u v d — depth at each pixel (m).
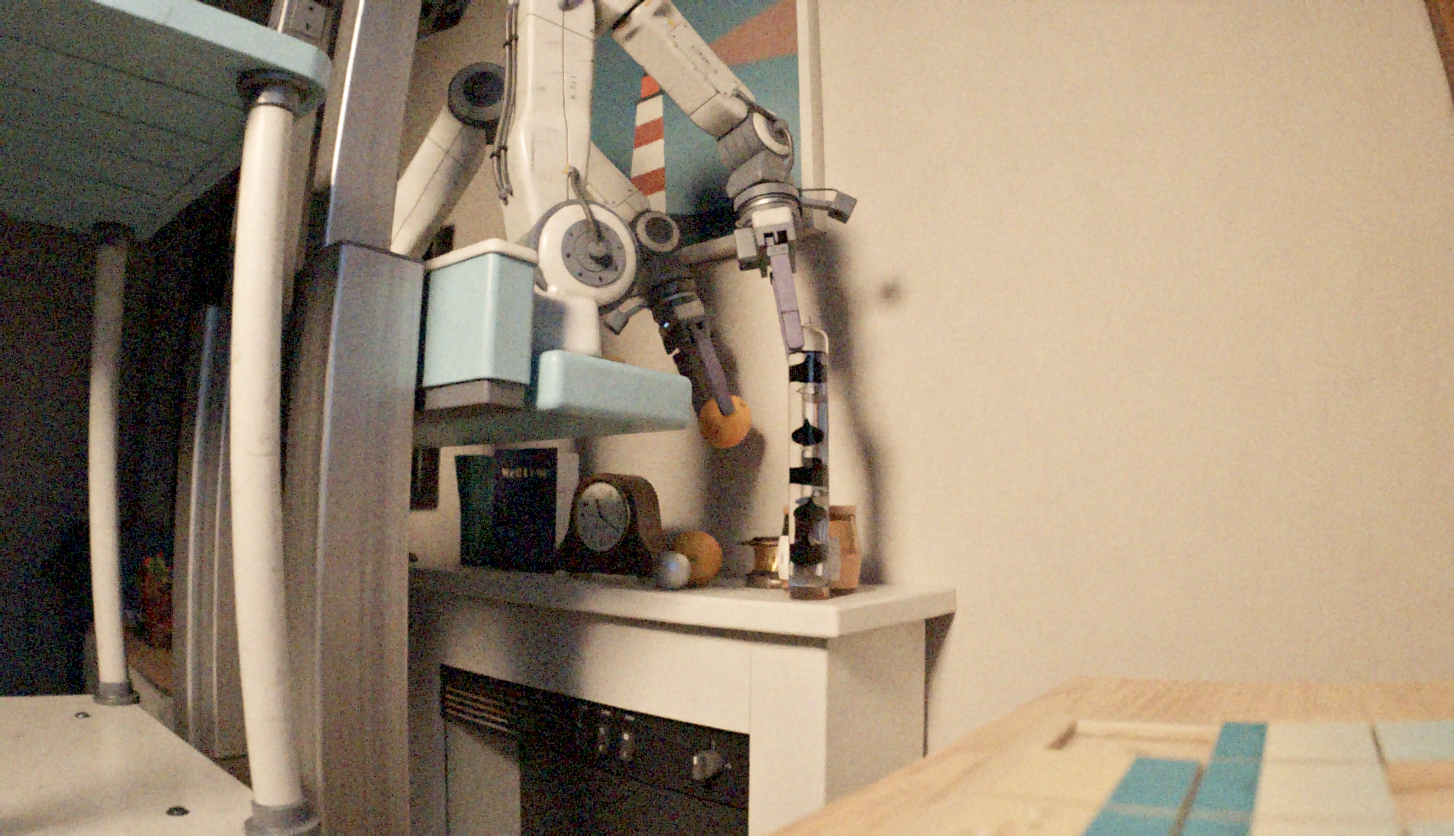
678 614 0.866
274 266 0.518
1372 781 0.192
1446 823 0.152
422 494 1.672
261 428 0.503
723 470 1.187
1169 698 0.393
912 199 1.049
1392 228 0.689
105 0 0.416
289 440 0.661
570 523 1.110
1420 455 0.654
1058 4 0.944
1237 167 0.796
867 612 0.790
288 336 0.836
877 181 1.085
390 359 0.647
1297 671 0.701
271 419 0.509
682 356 1.139
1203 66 0.826
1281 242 0.762
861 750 0.819
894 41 1.091
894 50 1.090
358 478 0.615
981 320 0.971
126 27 0.442
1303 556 0.715
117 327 0.793
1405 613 0.643
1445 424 0.641
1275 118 0.772
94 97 0.527
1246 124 0.793
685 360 1.135
